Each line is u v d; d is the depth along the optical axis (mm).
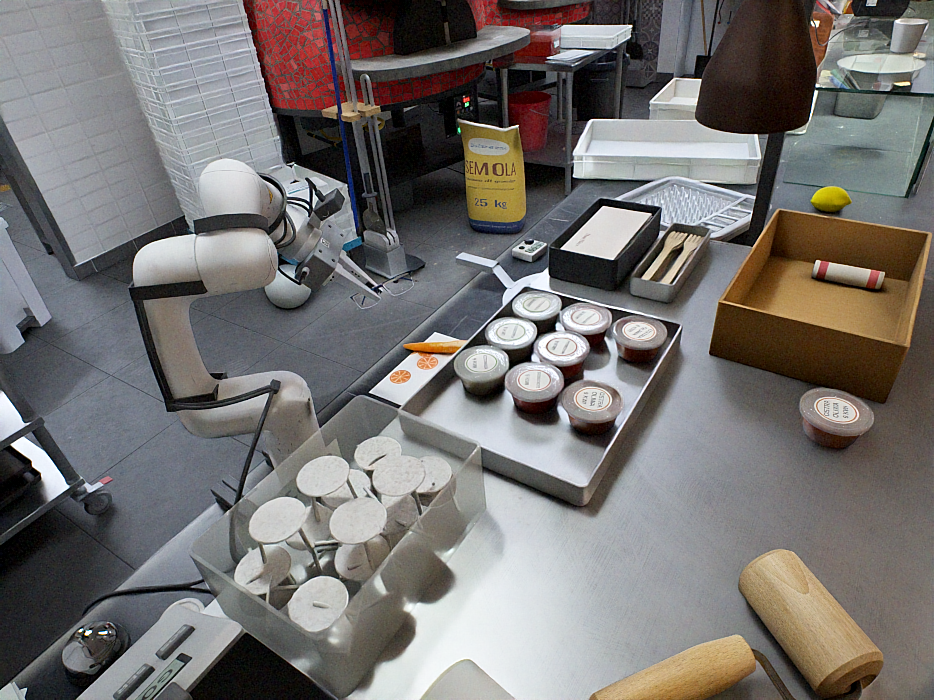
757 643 445
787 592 425
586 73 4960
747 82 910
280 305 3332
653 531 529
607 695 401
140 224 4112
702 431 619
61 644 893
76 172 3693
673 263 885
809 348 641
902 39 1992
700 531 525
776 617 424
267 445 864
